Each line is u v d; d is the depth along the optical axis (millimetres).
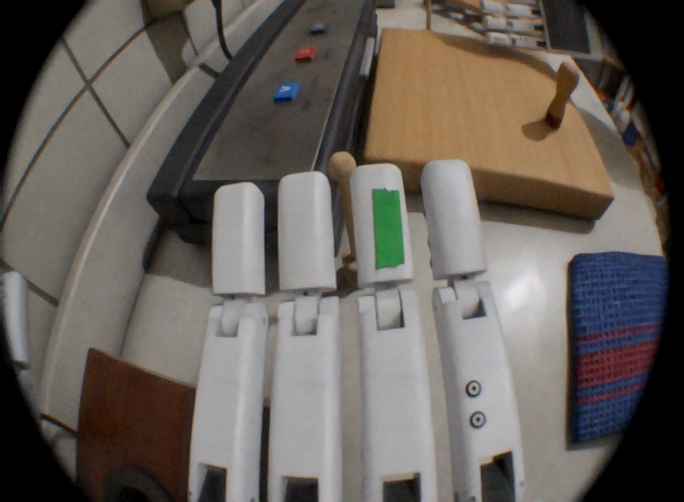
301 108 202
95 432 87
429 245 80
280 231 78
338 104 201
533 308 187
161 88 257
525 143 207
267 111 207
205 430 57
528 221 219
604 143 247
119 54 187
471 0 375
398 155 215
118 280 215
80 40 137
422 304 204
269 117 203
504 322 188
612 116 1245
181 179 196
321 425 56
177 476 79
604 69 1273
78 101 158
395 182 76
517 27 242
